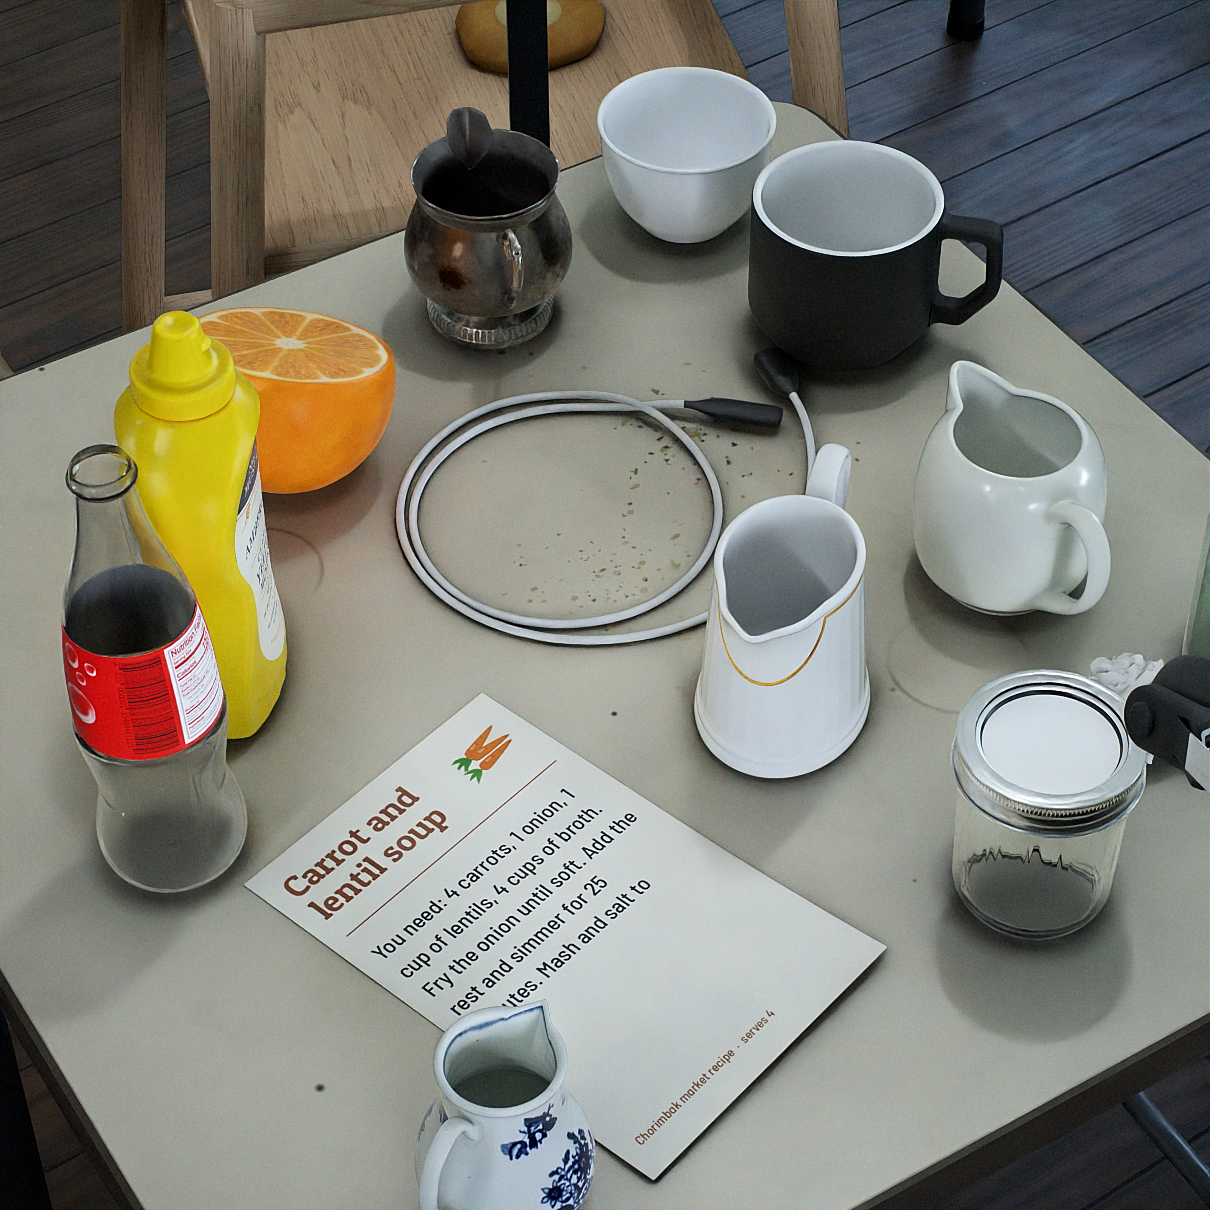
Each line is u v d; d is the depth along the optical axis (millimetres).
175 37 2891
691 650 1279
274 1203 1080
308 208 1812
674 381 1405
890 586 1306
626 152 1489
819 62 1763
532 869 1191
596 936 1166
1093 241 2657
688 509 1342
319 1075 1120
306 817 1212
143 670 1091
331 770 1230
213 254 1752
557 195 1508
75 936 1168
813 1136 1100
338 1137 1100
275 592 1251
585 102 1889
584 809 1214
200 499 1148
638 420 1385
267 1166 1091
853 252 1348
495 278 1380
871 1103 1110
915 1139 1099
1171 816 1211
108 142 2769
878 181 1417
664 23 1952
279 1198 1081
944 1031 1134
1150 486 1352
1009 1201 1938
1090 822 1105
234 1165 1092
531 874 1189
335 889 1184
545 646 1281
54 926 1172
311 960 1159
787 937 1163
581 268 1466
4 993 1151
